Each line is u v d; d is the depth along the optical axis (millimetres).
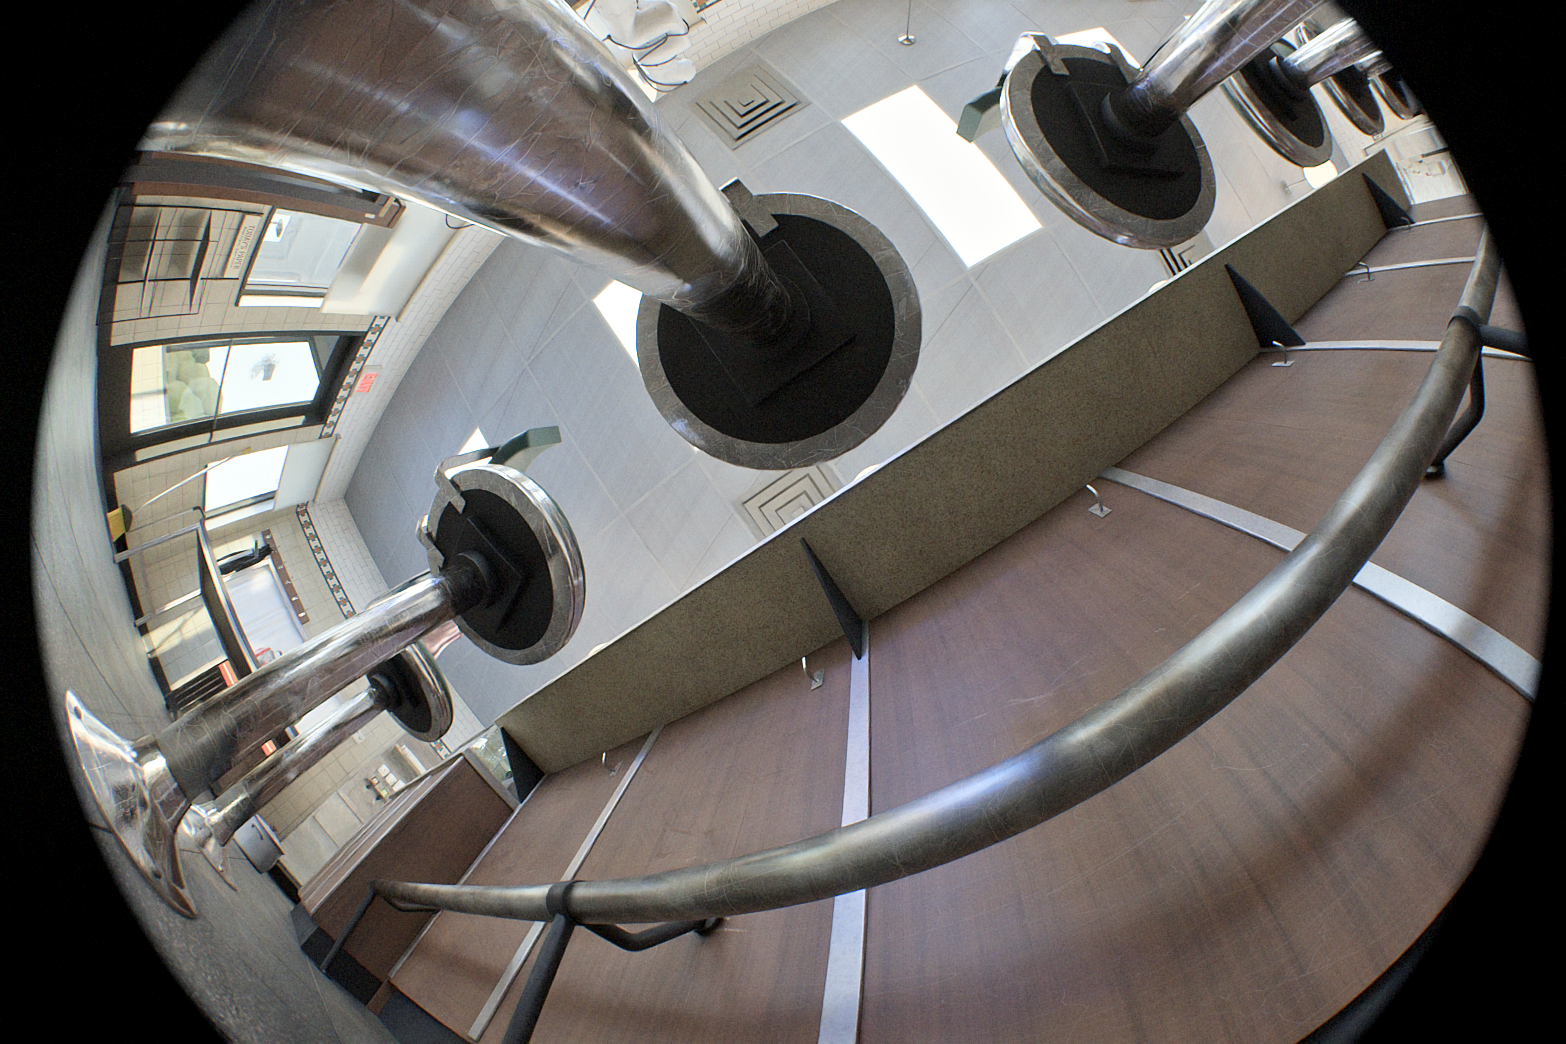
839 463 2557
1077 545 676
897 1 1583
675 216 157
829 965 290
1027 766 195
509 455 811
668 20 580
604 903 274
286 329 1390
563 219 115
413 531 3188
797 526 942
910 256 2184
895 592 951
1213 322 673
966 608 757
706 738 921
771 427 559
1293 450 396
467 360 2693
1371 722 124
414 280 2051
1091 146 383
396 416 2916
